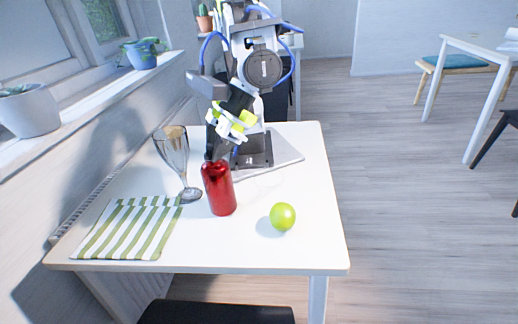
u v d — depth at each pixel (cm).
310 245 52.2
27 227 64.7
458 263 126.3
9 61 74.9
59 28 91.1
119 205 66.1
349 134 238.1
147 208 64.7
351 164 200.0
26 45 79.8
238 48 44.8
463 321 105.6
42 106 61.5
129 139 105.3
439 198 162.9
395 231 145.0
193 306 74.9
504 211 150.2
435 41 340.2
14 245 61.6
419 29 334.1
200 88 45.6
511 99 270.0
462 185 170.8
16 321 61.7
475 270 122.8
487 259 126.8
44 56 85.5
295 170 73.4
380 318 109.1
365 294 117.8
